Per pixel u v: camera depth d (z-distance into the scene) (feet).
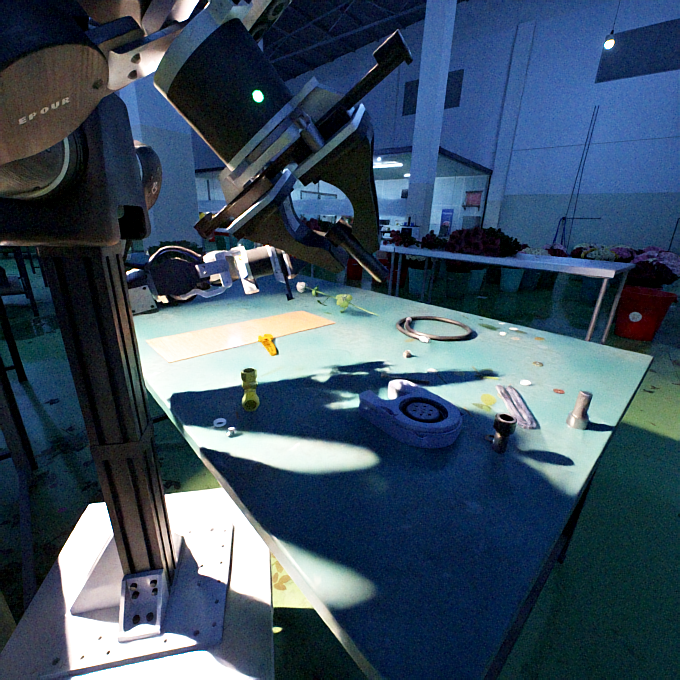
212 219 0.799
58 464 5.069
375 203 0.745
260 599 1.936
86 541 2.242
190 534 2.278
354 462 1.602
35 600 1.896
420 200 28.452
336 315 3.997
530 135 37.580
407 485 1.473
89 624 1.766
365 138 0.594
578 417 1.912
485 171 38.409
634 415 6.872
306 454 1.645
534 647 3.058
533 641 3.102
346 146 0.582
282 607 3.309
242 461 1.585
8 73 0.361
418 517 1.316
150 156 1.616
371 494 1.419
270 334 3.267
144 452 1.638
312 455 1.640
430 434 1.676
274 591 3.448
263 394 2.184
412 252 10.596
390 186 49.330
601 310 15.318
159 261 6.518
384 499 1.396
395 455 1.658
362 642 0.923
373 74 0.553
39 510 4.287
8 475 4.831
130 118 13.057
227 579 2.017
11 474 4.851
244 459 1.599
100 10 0.506
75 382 1.399
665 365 9.418
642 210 33.453
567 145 35.811
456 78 41.062
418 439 1.667
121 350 1.405
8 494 4.512
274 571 3.641
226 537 2.265
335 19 41.042
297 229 0.794
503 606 1.020
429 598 1.035
